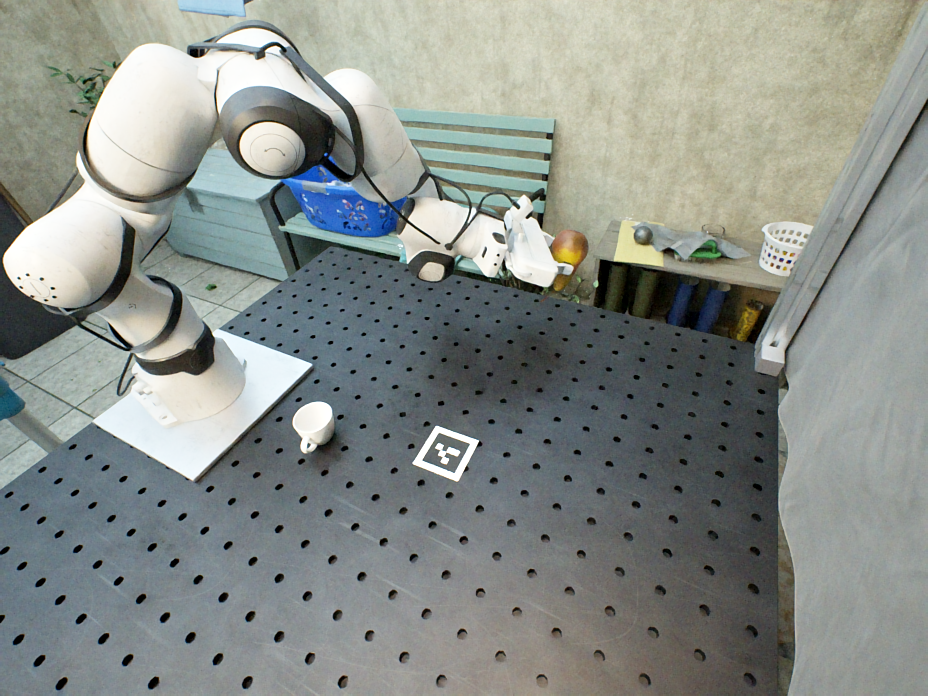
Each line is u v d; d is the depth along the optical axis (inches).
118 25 102.38
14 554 25.58
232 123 18.44
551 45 65.66
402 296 42.43
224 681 20.37
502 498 26.13
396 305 41.02
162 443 30.35
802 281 28.35
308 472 28.34
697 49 58.40
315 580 23.40
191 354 29.33
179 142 20.14
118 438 31.35
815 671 17.36
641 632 20.70
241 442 30.48
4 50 91.32
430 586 22.80
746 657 19.73
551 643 20.61
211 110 20.15
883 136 22.65
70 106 102.86
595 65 64.72
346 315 40.40
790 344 31.91
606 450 28.08
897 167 23.01
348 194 72.81
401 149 24.42
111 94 18.91
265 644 21.36
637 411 30.18
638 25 59.61
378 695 19.60
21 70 94.25
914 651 12.49
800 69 55.13
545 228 85.11
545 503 25.72
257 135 18.73
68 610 23.12
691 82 60.86
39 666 21.31
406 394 32.74
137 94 18.56
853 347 22.39
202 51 21.30
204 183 92.63
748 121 60.70
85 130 20.51
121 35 103.93
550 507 25.52
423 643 20.96
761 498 25.08
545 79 68.88
